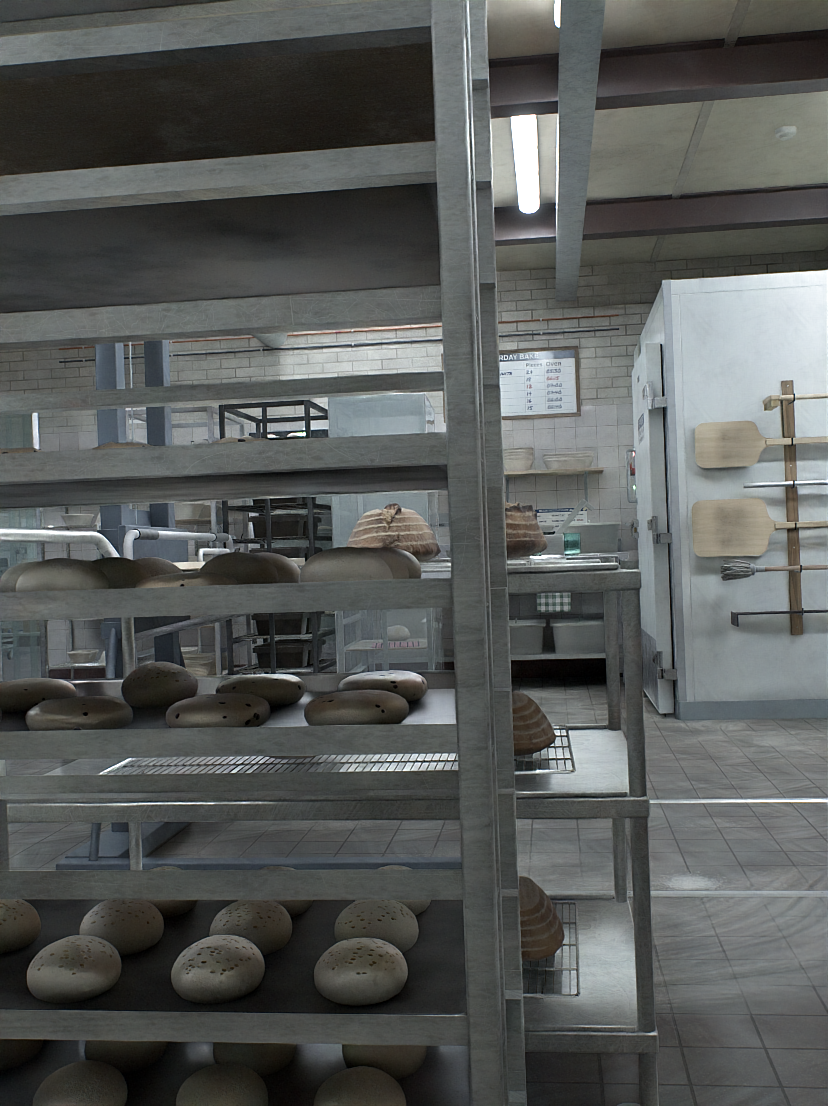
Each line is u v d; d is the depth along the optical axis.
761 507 5.962
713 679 6.027
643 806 1.589
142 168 0.925
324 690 1.306
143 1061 1.110
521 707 1.840
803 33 4.603
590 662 8.280
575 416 8.291
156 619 3.729
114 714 1.031
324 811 1.644
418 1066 1.086
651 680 6.559
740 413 6.013
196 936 1.165
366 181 0.916
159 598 0.922
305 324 0.909
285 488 1.182
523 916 1.821
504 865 1.299
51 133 1.095
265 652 5.716
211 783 1.339
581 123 4.824
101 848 3.345
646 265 8.237
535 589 1.608
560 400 8.298
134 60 0.939
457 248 0.869
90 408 1.345
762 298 6.000
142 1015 0.923
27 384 8.807
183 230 1.037
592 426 8.281
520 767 1.842
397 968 0.974
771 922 2.779
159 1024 0.922
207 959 0.984
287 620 5.719
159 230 1.034
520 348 8.346
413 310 0.898
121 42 0.927
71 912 1.262
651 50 4.706
